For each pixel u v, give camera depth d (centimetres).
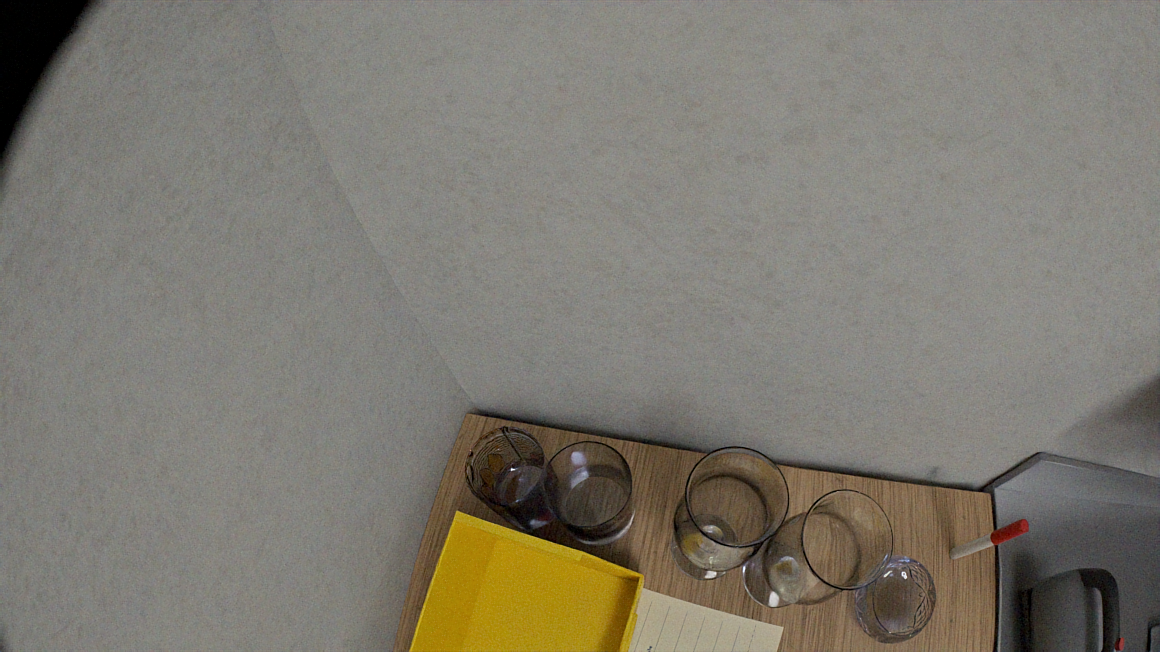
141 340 11.0
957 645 36.4
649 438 53.7
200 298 14.9
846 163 18.5
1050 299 20.5
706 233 25.2
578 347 39.0
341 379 29.7
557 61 16.3
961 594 39.3
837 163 18.7
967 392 32.3
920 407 36.1
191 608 14.3
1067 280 18.5
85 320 6.8
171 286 12.5
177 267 12.6
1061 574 31.9
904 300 25.7
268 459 22.5
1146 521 38.6
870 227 21.6
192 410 15.5
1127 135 8.1
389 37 14.2
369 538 35.3
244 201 16.1
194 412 15.7
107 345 8.6
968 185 16.7
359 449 33.2
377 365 34.2
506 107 18.9
